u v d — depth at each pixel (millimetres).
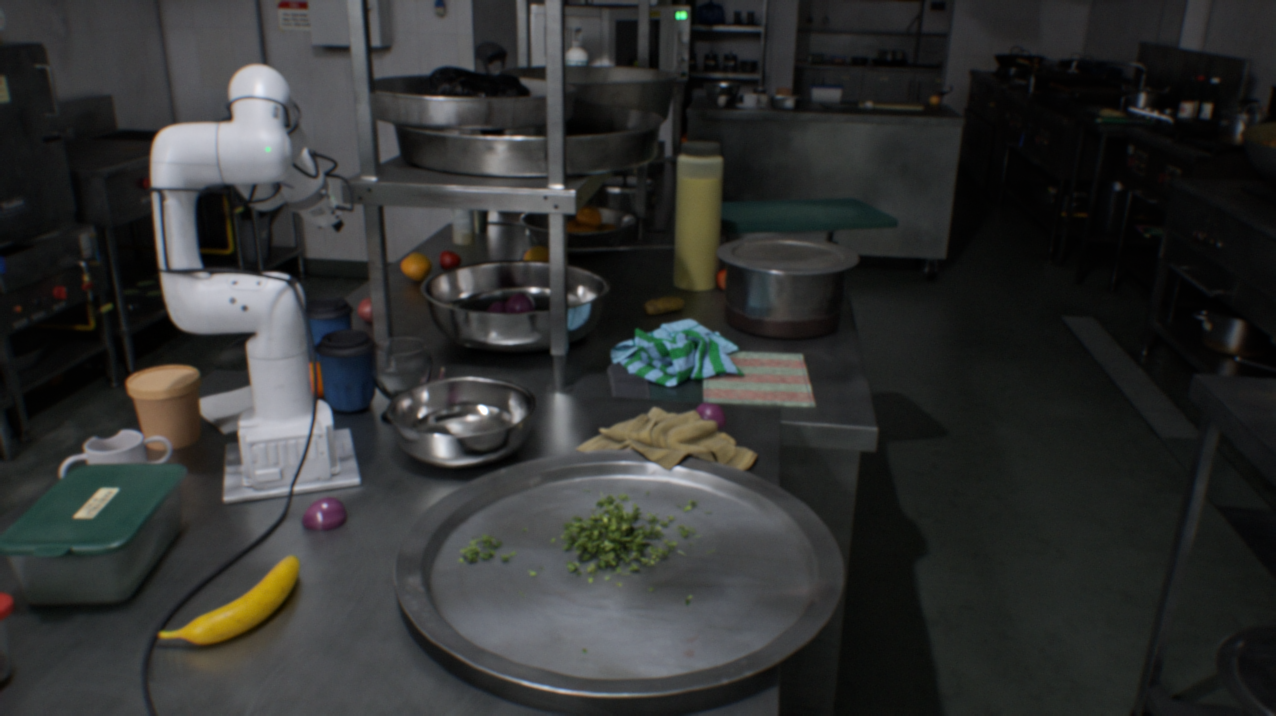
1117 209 5575
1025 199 6925
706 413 1615
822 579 1172
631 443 1477
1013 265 6015
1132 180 5195
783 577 1212
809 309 2107
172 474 1257
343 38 4935
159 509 1191
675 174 3928
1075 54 8473
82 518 1154
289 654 1062
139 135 4628
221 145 1294
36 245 3504
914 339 4736
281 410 1390
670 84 2436
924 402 4026
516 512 1348
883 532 3068
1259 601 2756
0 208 3412
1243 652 1945
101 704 985
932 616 2665
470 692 1011
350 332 1651
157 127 5209
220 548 1255
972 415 3912
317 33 4943
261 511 1343
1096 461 3551
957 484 3371
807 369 1978
